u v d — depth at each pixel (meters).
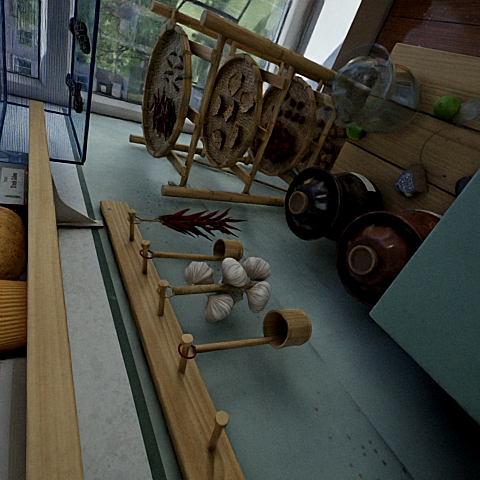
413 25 1.251
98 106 1.296
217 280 0.632
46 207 0.298
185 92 0.739
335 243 1.004
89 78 0.620
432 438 0.481
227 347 0.423
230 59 0.971
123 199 0.779
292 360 0.519
